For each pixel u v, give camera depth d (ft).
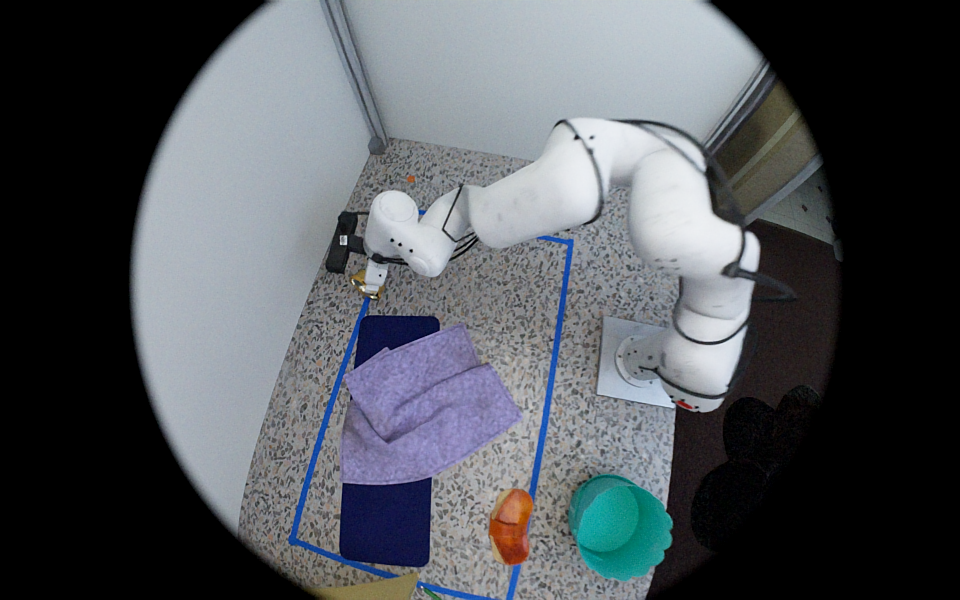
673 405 2.319
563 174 1.003
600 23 1.815
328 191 2.612
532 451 2.244
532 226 1.155
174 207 1.297
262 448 2.195
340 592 1.765
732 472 4.586
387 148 3.202
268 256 2.065
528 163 3.152
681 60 1.885
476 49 2.177
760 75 1.674
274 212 2.034
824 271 5.968
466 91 2.548
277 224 2.089
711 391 1.245
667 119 2.350
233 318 1.840
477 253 2.794
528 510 2.084
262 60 1.574
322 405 2.327
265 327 2.160
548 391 2.394
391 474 2.150
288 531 1.991
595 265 2.769
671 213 0.917
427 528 2.039
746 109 1.954
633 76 2.099
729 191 0.923
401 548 1.985
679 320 1.313
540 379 2.425
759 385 5.130
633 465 2.207
